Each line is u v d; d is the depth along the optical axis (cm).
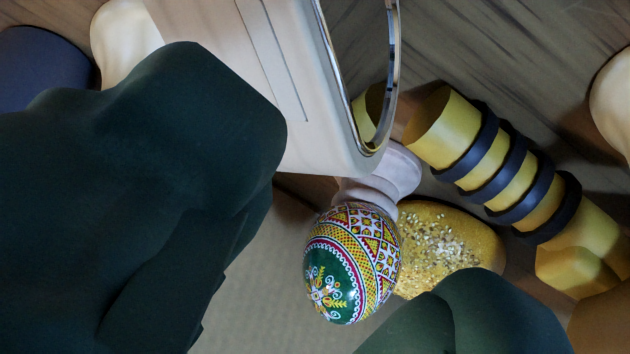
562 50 30.1
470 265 39.8
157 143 6.7
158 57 7.1
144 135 6.7
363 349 8.9
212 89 7.0
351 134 25.4
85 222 5.7
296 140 25.3
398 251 35.5
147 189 6.4
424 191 40.5
